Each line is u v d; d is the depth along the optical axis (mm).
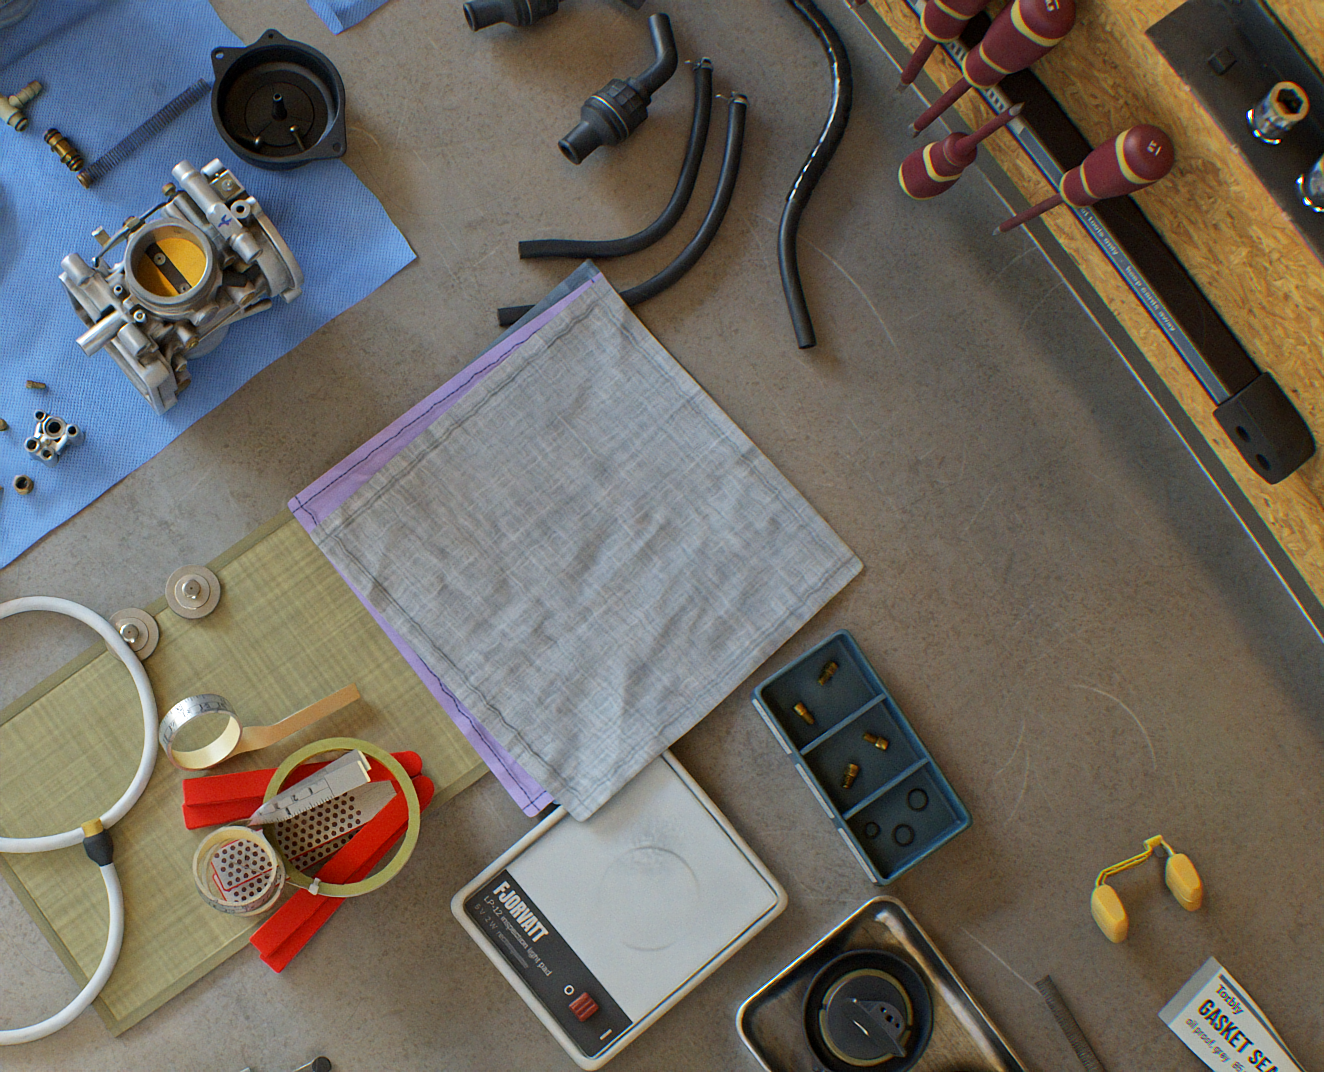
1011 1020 1232
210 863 1256
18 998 1253
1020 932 1238
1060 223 1207
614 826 1238
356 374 1290
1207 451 1249
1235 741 1246
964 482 1271
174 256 1225
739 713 1259
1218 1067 1215
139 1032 1248
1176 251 1107
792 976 1232
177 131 1312
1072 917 1237
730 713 1259
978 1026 1224
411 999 1246
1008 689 1255
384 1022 1244
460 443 1277
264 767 1261
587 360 1283
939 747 1252
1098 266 1198
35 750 1267
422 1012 1244
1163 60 1001
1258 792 1242
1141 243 1109
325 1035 1245
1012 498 1269
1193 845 1240
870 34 1306
